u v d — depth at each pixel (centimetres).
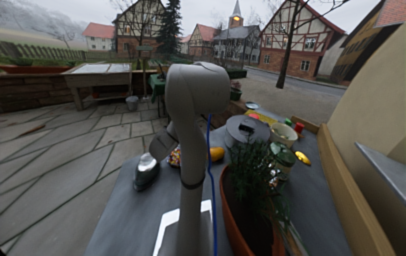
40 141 112.7
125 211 25.2
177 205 25.8
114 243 22.5
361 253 24.5
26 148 107.5
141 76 266.1
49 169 89.8
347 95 77.4
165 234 16.5
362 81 69.4
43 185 81.9
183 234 12.9
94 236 23.3
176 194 27.6
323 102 319.4
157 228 23.3
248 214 20.6
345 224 28.5
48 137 116.2
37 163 94.8
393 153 41.7
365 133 51.9
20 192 80.7
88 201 72.1
